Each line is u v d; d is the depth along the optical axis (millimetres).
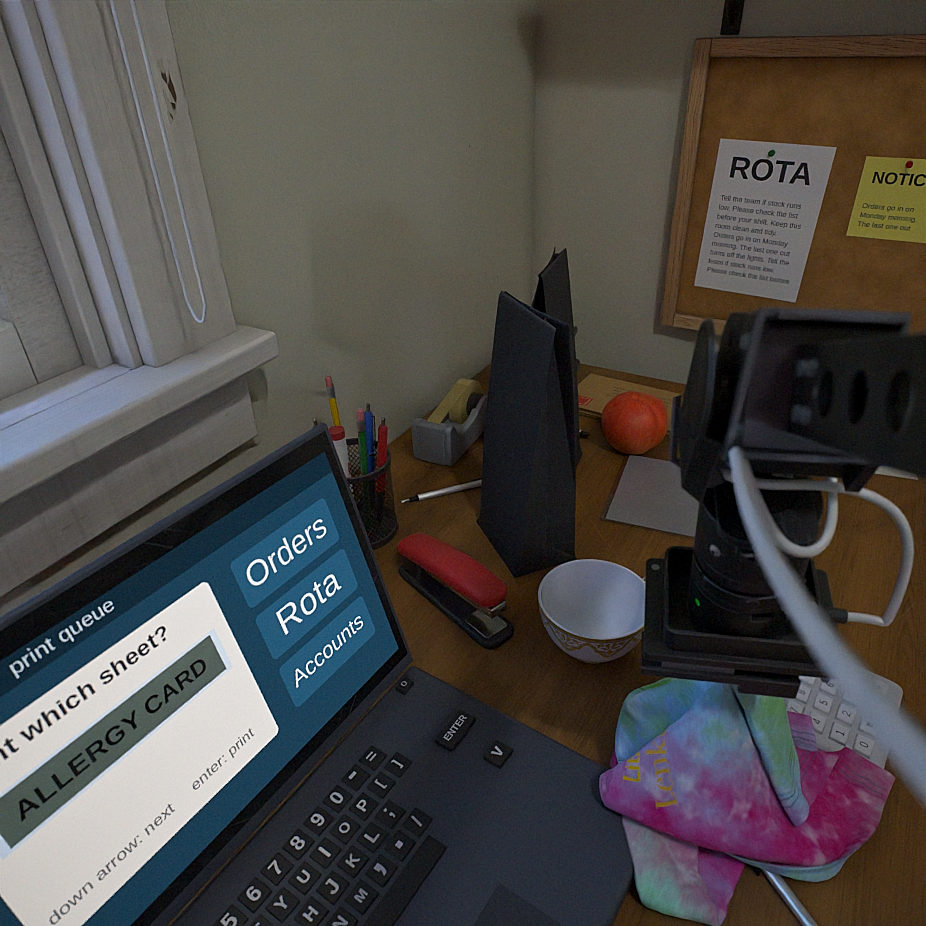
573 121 1077
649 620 418
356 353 855
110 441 528
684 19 941
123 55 466
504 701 594
